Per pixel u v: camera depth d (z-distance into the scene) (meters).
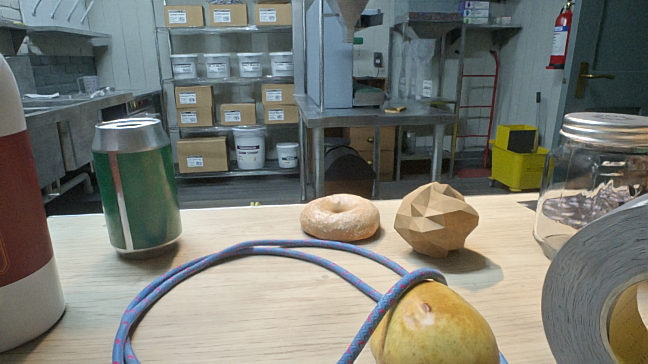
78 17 3.150
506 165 3.151
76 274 0.338
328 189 2.139
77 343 0.253
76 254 0.374
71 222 0.450
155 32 3.040
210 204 3.137
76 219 0.459
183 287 0.317
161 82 3.160
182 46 3.513
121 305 0.294
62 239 0.406
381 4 3.566
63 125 1.800
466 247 0.376
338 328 0.266
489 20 3.704
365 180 2.137
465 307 0.188
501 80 3.804
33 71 2.560
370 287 0.301
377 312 0.191
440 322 0.174
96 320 0.276
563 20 2.713
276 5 3.157
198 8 3.111
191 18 3.126
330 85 1.587
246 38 3.546
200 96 3.322
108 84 3.551
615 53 1.688
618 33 1.661
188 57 3.207
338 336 0.258
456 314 0.180
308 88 2.178
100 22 3.380
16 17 2.387
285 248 0.381
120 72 3.529
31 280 0.247
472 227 0.344
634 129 0.279
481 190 3.363
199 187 3.567
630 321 0.192
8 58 2.224
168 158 0.353
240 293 0.308
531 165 3.017
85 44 3.306
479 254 0.362
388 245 0.383
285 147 3.511
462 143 4.078
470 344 0.170
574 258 0.184
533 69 3.315
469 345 0.170
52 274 0.266
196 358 0.240
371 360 0.236
